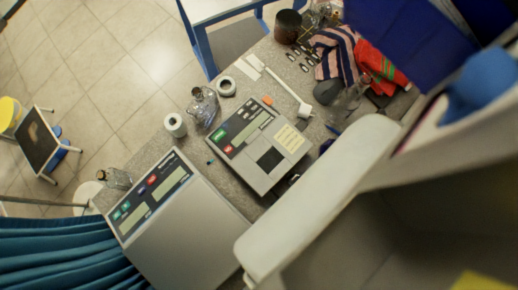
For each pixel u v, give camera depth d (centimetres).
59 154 160.8
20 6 192.0
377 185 20.1
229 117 74.1
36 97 173.1
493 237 13.7
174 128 68.9
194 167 67.8
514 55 13.3
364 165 35.3
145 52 179.7
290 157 67.8
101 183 161.8
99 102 172.3
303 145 68.4
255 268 32.9
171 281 59.2
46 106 171.7
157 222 61.9
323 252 25.2
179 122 69.2
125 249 60.4
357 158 35.9
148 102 172.5
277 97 78.7
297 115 76.2
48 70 177.6
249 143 68.5
